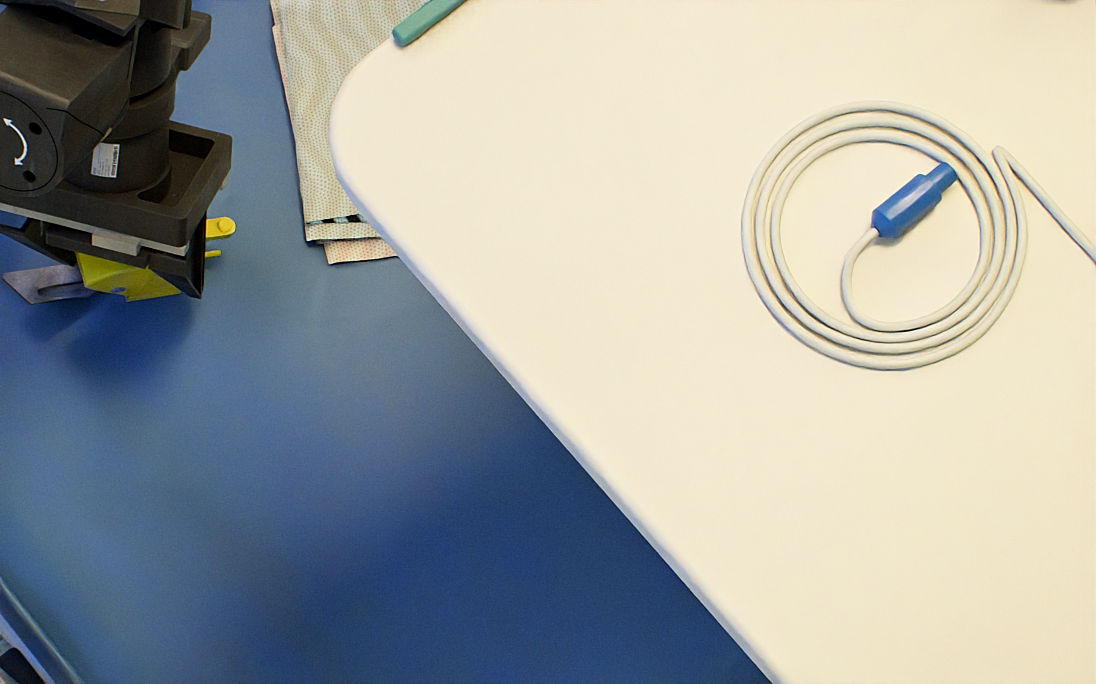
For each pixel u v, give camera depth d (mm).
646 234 913
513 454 1334
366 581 1311
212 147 1252
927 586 874
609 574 1315
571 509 1325
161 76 1189
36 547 1319
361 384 1343
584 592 1311
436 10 933
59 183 1217
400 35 930
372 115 926
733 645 1303
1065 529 880
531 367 897
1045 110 928
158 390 1343
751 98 929
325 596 1308
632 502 883
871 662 866
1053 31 938
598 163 921
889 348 897
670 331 902
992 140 925
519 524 1322
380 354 1349
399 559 1315
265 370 1346
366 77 931
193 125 1388
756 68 933
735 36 937
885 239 913
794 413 893
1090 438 891
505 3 940
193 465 1330
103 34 1130
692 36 937
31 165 1120
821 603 872
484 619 1306
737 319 903
